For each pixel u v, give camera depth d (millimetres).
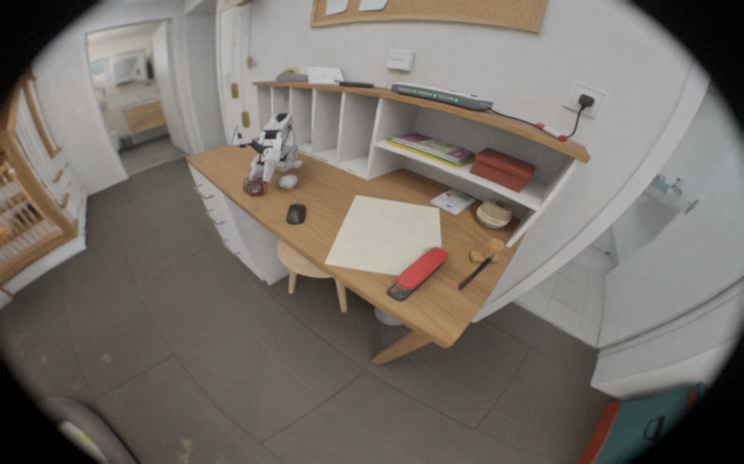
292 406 691
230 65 1063
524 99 441
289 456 494
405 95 473
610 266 1531
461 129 589
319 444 560
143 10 654
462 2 309
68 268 927
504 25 309
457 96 404
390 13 431
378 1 408
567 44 267
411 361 911
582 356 888
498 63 411
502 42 359
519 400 726
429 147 556
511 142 523
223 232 1045
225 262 1238
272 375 792
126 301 902
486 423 645
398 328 1046
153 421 462
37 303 638
